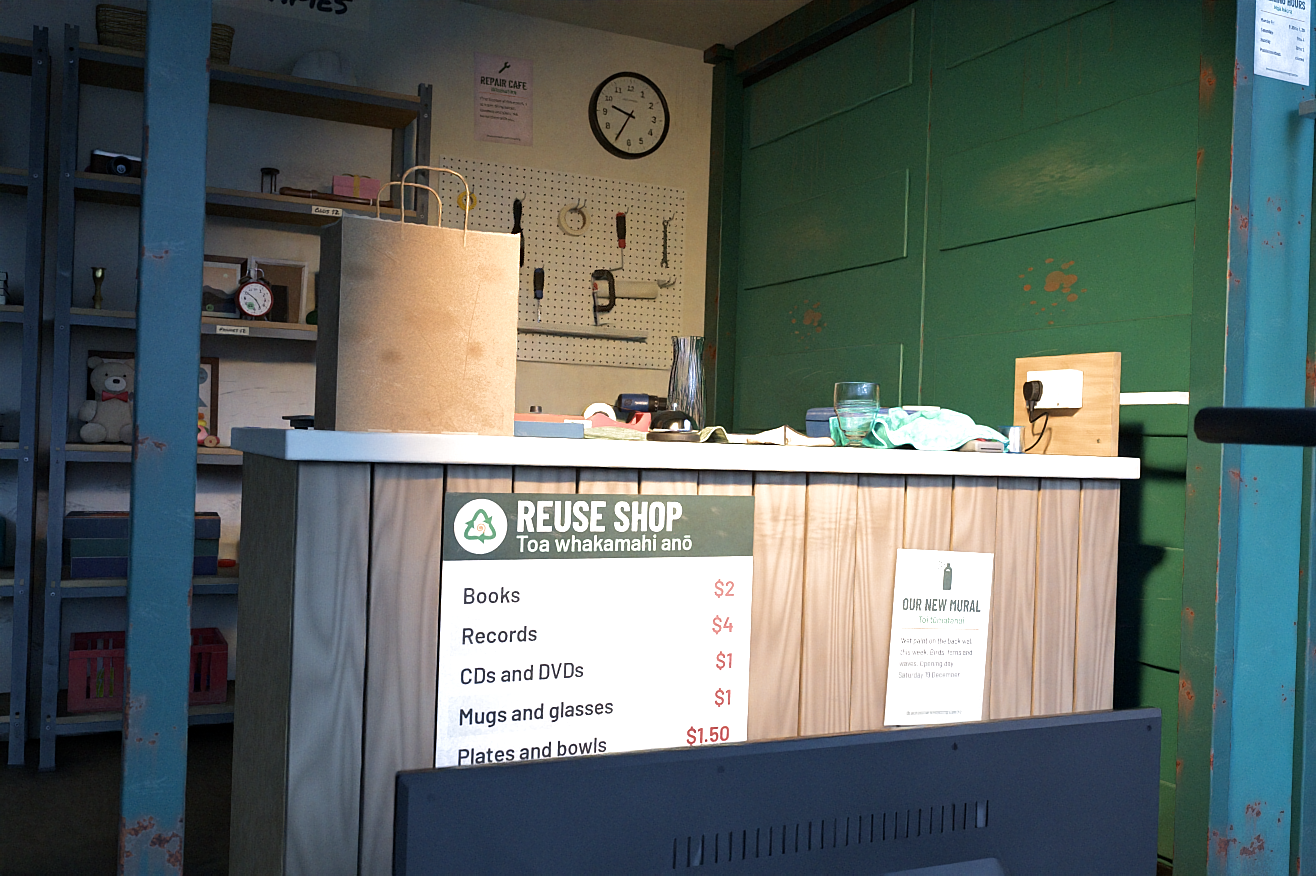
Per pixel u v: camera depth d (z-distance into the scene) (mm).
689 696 1778
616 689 1724
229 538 3561
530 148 3966
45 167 3219
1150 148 2549
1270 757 2116
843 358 3568
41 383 3332
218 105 3529
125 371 3267
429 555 1601
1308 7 2129
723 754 1194
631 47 4126
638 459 1707
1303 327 2138
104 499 3408
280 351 3618
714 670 1796
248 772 1864
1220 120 2050
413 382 1627
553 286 3986
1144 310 2568
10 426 3300
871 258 3455
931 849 1303
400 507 1582
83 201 3372
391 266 1610
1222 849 2041
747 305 4131
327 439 1511
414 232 1624
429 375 1638
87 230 3378
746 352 4127
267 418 3604
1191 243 2463
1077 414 2268
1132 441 2586
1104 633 2158
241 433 1923
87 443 3207
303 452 1498
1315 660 2136
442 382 1648
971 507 2015
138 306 1274
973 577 2018
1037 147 2857
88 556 3114
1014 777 1351
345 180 3458
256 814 1766
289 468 1578
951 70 3177
